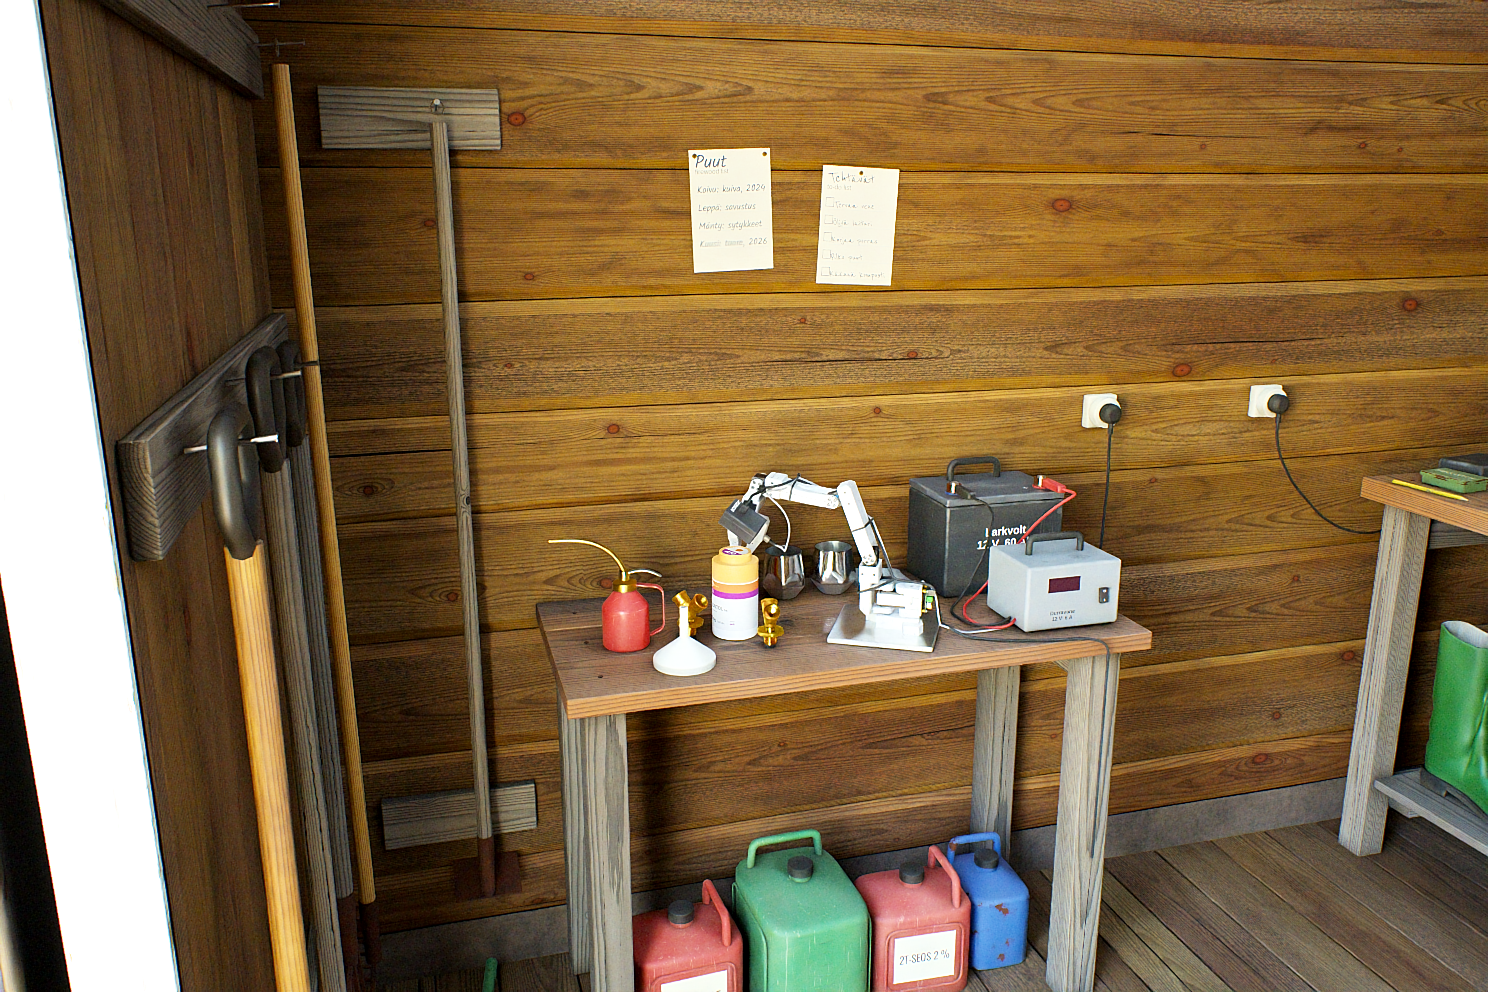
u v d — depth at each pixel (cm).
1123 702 260.7
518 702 221.3
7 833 105.7
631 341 210.6
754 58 204.6
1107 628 202.8
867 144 213.9
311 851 140.0
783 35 205.6
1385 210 248.2
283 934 113.4
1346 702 278.8
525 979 229.0
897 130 214.8
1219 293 242.2
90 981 91.2
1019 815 260.2
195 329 124.3
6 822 106.2
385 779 217.8
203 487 109.3
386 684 213.5
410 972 228.7
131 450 88.5
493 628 217.2
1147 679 261.0
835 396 225.1
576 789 220.4
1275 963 232.9
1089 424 238.4
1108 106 225.2
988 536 213.4
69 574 83.6
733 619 196.8
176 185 119.7
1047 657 196.4
